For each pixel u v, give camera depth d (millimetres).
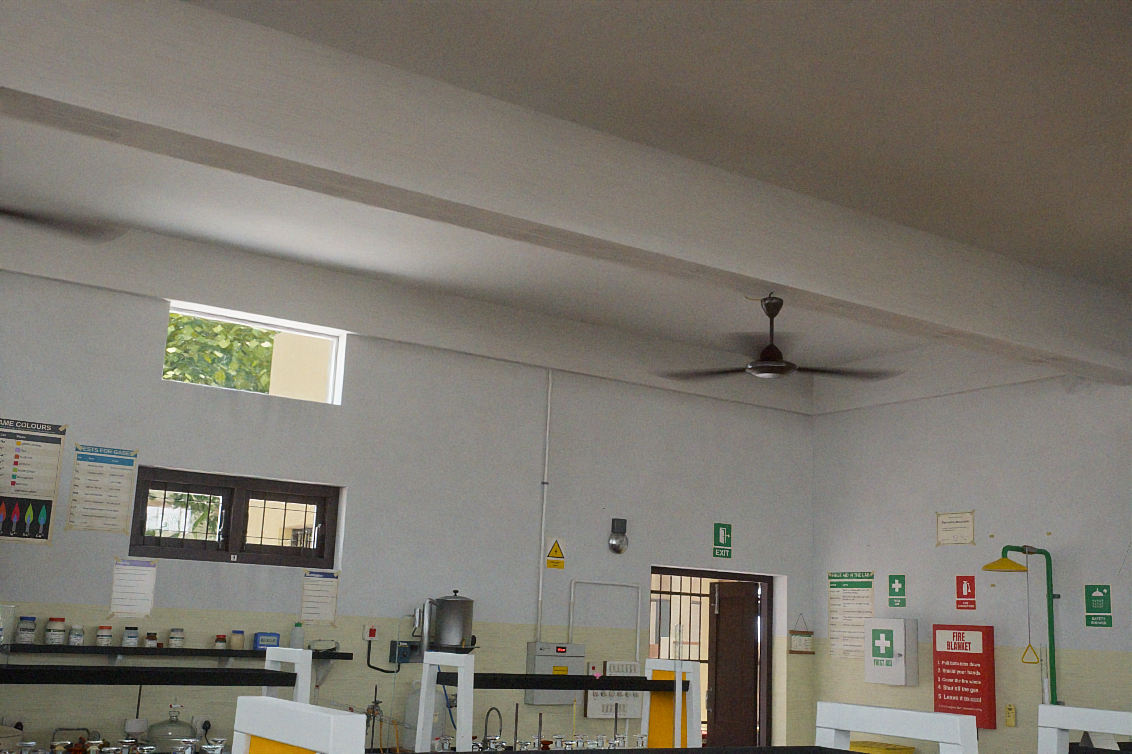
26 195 6053
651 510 8194
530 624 7559
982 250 6210
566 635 7691
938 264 6006
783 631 8730
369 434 7141
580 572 7814
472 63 4411
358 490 7055
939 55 4201
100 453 6301
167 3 4030
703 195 5217
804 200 5552
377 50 4344
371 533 7062
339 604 6896
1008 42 4092
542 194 4754
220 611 6526
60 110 3866
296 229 6385
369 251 6707
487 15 4060
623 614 7952
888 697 8199
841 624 8626
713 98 4609
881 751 7786
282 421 6861
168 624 6370
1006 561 7026
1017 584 7517
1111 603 6999
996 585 7637
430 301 7424
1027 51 4148
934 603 8001
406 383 7320
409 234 6382
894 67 4301
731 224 5283
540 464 7761
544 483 7719
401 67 4468
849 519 8706
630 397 8229
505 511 7573
